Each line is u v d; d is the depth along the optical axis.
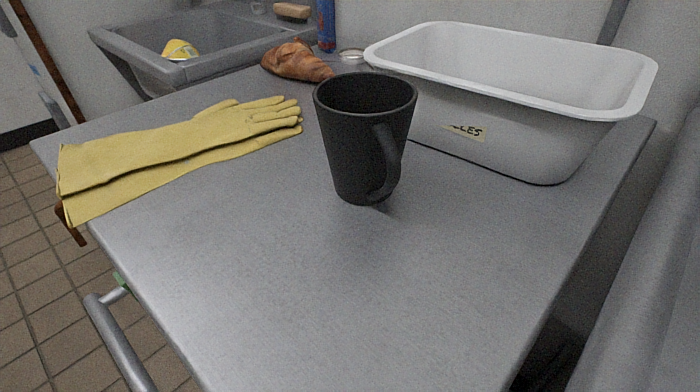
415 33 0.473
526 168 0.361
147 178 0.390
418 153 0.425
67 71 0.909
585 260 0.659
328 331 0.253
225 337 0.251
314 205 0.357
